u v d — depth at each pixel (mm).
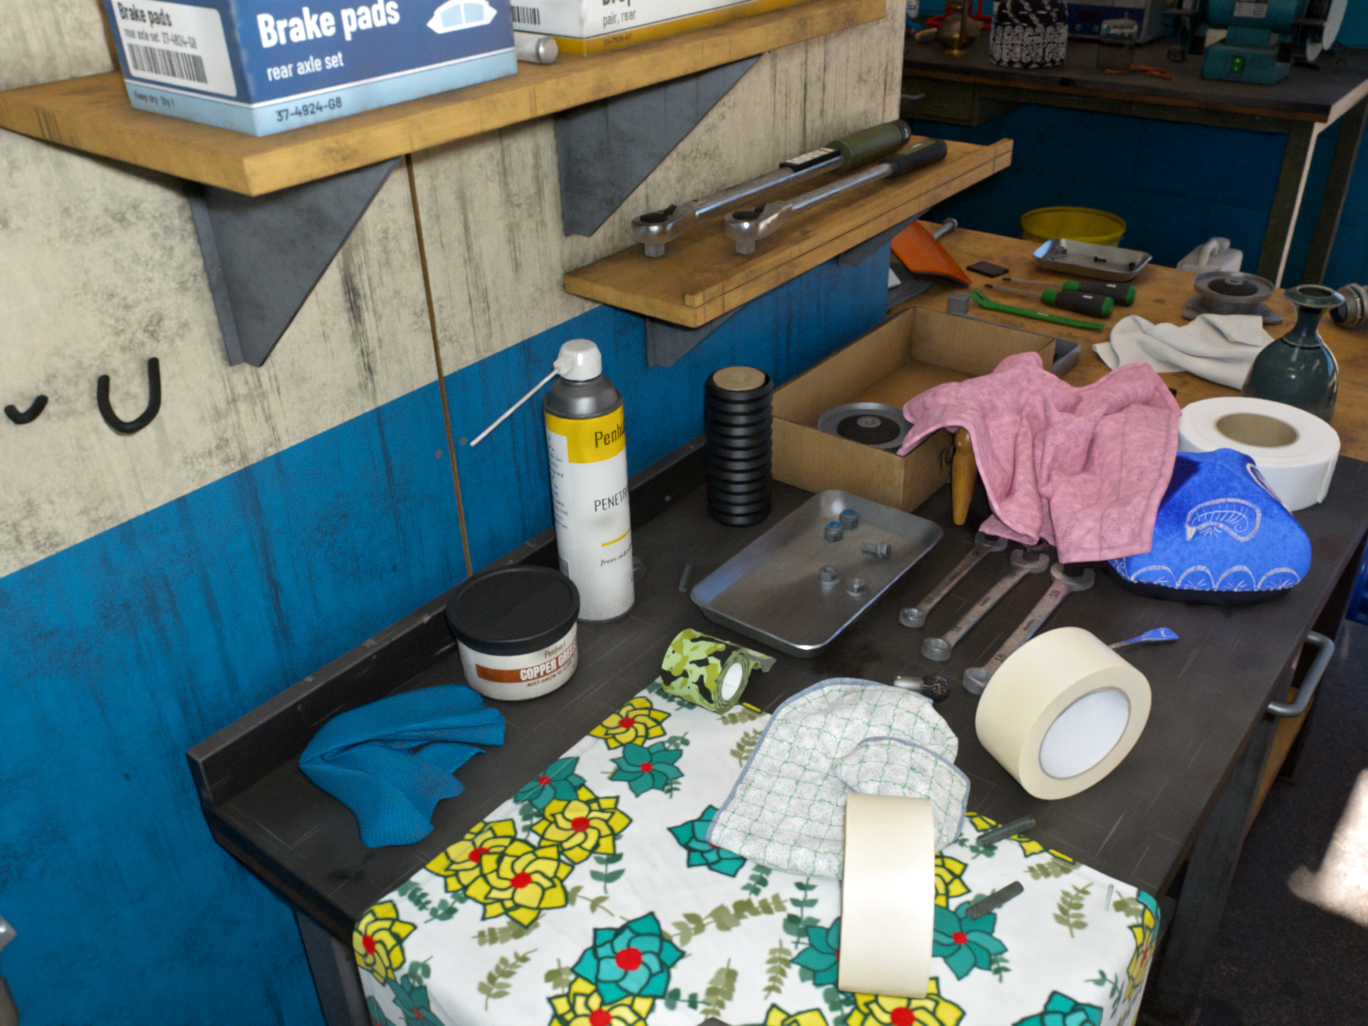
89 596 791
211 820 885
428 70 617
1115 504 1084
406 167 891
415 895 803
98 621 802
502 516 1094
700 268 1061
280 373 856
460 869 821
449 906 794
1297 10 2746
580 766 906
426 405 978
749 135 1218
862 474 1197
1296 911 1882
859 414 1320
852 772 845
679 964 751
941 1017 715
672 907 789
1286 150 2770
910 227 1909
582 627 1058
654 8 737
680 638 948
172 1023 964
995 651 1016
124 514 793
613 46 719
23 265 695
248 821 866
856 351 1406
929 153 1304
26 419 704
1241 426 1277
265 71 546
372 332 911
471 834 849
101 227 724
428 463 999
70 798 827
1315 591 1080
